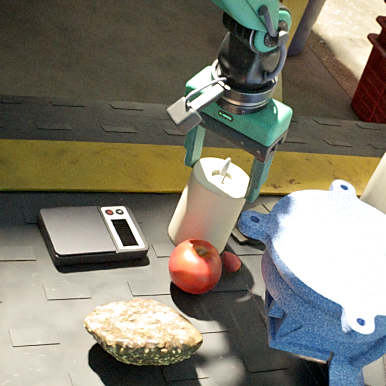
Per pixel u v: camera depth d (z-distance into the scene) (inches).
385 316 27.28
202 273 33.57
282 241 28.47
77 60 104.51
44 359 29.72
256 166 33.17
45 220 34.37
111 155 40.41
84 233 34.62
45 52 103.40
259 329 35.00
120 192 38.82
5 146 38.03
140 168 40.42
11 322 30.47
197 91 29.15
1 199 35.49
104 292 33.44
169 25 122.12
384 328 28.96
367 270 28.80
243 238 38.97
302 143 48.90
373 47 114.96
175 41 118.48
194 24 125.51
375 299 27.68
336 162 47.80
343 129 54.49
